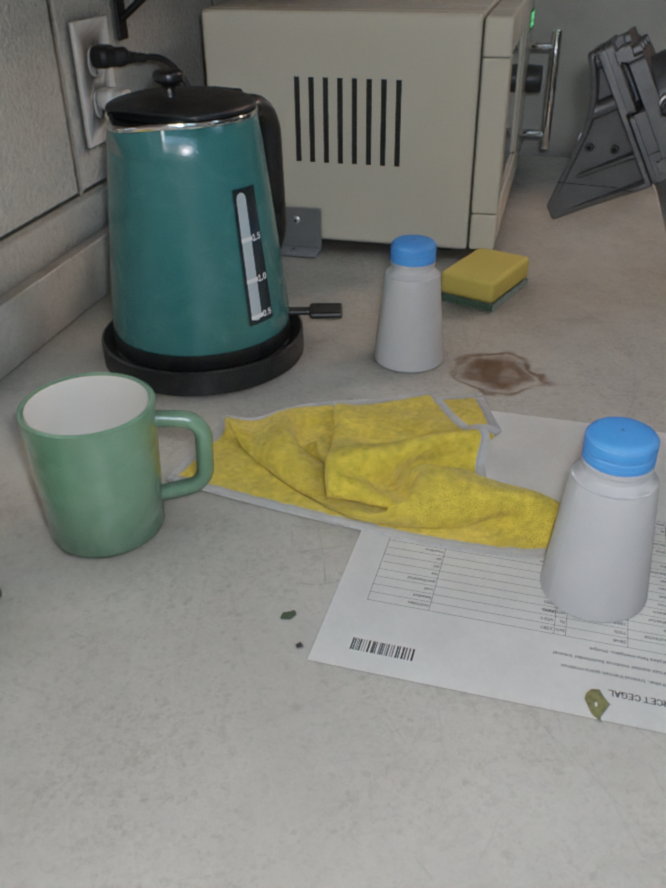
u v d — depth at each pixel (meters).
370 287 0.923
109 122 0.640
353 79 0.916
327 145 0.959
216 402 0.712
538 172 1.310
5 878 0.364
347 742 0.422
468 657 0.468
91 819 0.387
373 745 0.420
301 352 0.780
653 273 0.950
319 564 0.536
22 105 0.757
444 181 0.948
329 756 0.415
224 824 0.385
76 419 0.565
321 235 1.014
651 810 0.389
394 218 0.983
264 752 0.417
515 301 0.887
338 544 0.552
